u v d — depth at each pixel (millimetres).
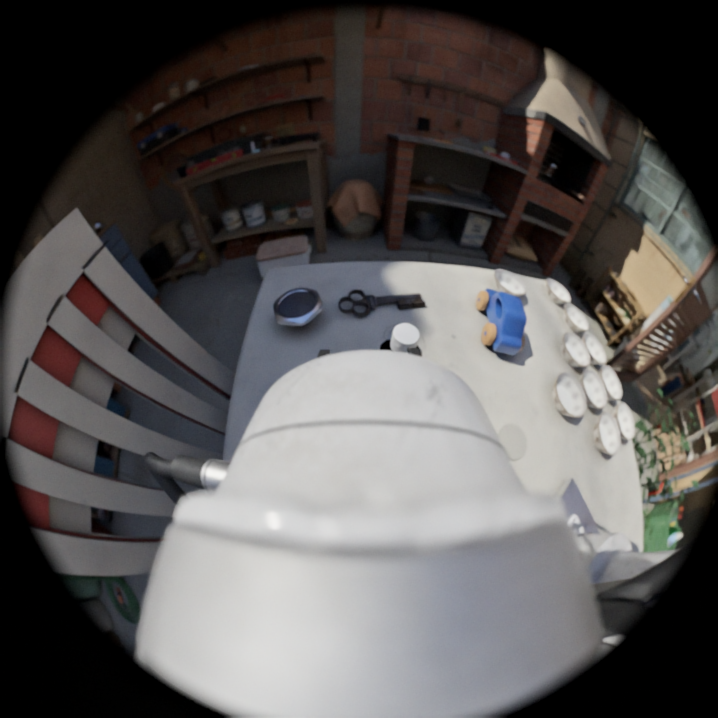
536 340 311
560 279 1714
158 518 627
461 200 1249
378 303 318
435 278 368
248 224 1367
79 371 98
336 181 1447
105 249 104
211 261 1454
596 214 1136
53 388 59
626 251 939
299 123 942
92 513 445
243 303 1291
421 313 322
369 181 1464
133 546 98
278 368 269
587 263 1505
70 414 76
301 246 1283
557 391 263
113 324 143
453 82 594
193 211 1030
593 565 76
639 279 882
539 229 1539
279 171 1289
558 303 369
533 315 342
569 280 1748
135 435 154
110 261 115
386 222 1562
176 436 851
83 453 88
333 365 55
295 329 299
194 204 1011
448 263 1573
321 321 307
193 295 1354
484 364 282
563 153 800
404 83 667
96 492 83
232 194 1370
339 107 857
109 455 671
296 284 347
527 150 756
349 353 61
